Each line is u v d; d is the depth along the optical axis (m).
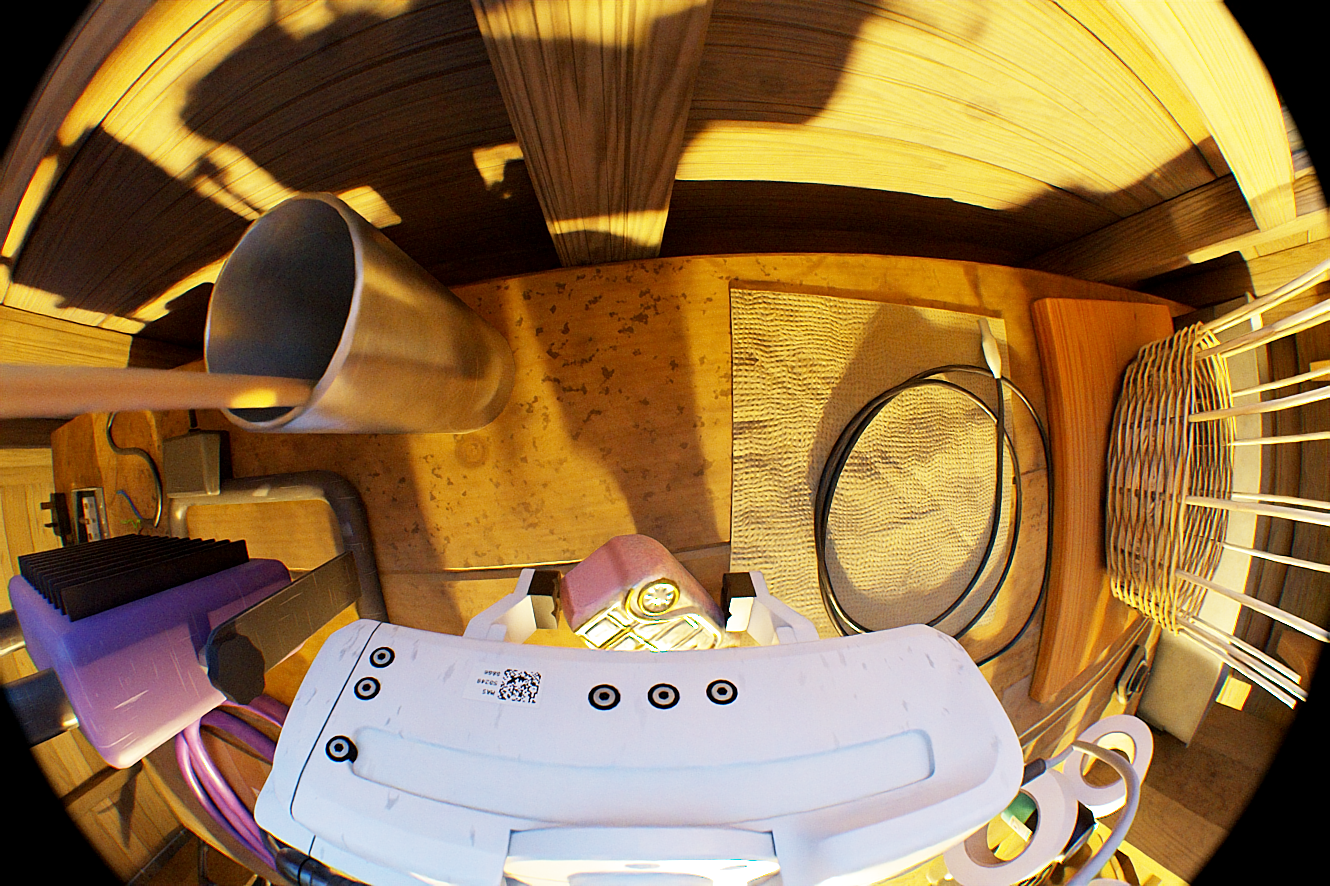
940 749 0.070
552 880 0.057
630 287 0.186
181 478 0.141
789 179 0.199
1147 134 0.079
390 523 0.175
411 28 0.075
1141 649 0.202
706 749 0.081
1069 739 0.207
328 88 0.084
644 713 0.091
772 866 0.054
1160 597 0.124
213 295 0.059
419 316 0.086
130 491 0.155
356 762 0.065
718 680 0.100
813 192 0.213
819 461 0.189
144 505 0.157
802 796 0.068
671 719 0.089
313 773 0.055
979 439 0.197
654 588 0.136
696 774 0.076
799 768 0.076
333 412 0.069
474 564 0.178
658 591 0.136
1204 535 0.147
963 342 0.197
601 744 0.082
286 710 0.157
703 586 0.185
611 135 0.097
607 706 0.092
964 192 0.197
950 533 0.194
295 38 0.057
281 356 0.086
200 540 0.110
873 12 0.082
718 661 0.107
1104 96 0.075
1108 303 0.193
